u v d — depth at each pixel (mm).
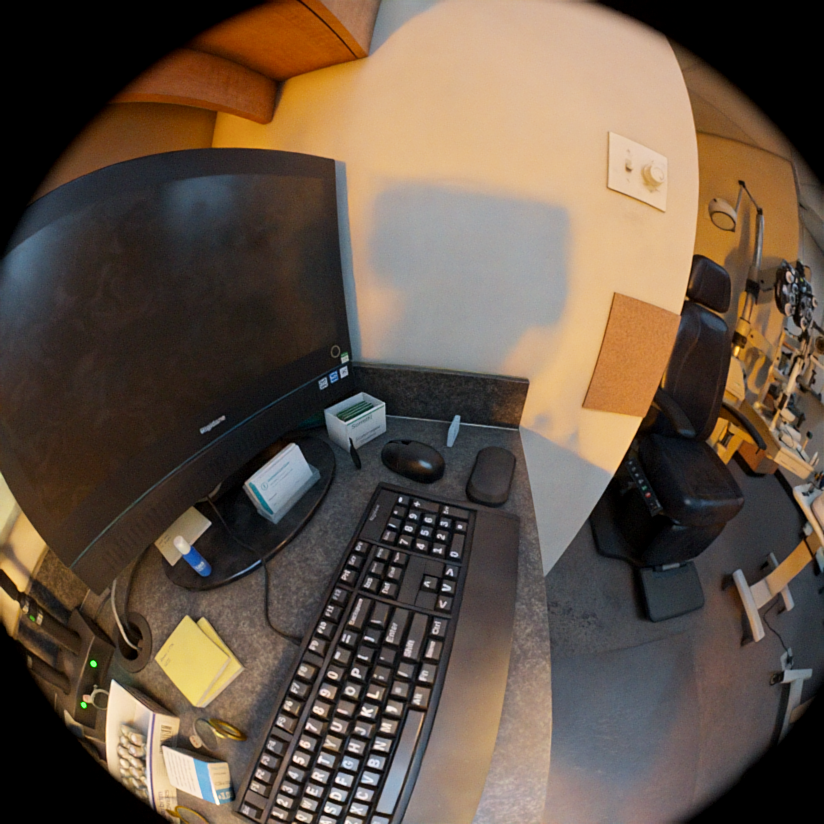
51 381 78
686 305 758
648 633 779
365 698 172
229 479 353
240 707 142
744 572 859
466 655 212
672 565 900
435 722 157
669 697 503
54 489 87
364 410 464
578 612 920
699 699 425
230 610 226
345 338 427
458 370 491
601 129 199
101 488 142
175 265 166
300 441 454
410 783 106
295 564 289
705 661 565
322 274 343
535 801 82
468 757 130
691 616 778
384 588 257
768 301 703
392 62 159
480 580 278
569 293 387
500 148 263
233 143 239
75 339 94
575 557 1139
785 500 1231
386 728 146
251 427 315
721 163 464
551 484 629
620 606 912
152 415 191
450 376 483
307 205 272
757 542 992
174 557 242
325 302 367
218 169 148
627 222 292
